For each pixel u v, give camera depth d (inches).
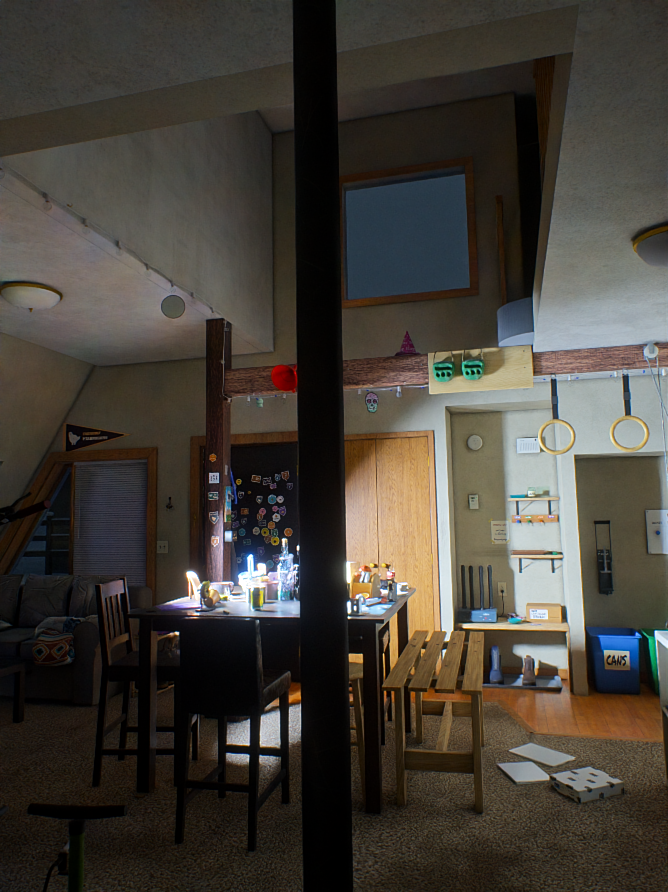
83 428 256.24
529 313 162.46
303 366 13.38
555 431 227.33
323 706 12.49
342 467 13.28
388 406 226.11
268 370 192.55
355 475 226.51
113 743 165.77
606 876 101.75
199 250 183.89
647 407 204.90
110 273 159.94
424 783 137.91
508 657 226.02
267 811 126.16
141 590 230.06
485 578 230.74
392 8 54.49
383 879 102.01
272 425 236.30
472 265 223.28
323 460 13.04
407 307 228.12
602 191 86.48
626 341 164.05
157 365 250.94
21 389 231.02
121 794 135.10
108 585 151.24
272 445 235.56
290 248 241.91
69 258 150.28
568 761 148.55
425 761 128.31
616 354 168.33
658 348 165.91
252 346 231.27
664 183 84.64
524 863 105.92
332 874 12.16
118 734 172.60
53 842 115.54
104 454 251.92
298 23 14.26
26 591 233.99
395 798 130.91
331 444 13.09
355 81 63.61
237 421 239.96
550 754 152.08
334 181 13.91
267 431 236.54
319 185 13.70
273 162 247.48
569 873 102.77
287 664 225.62
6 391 225.48
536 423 231.91
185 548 239.88
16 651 207.03
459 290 223.51
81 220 132.44
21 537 262.80
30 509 95.63
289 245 242.14
